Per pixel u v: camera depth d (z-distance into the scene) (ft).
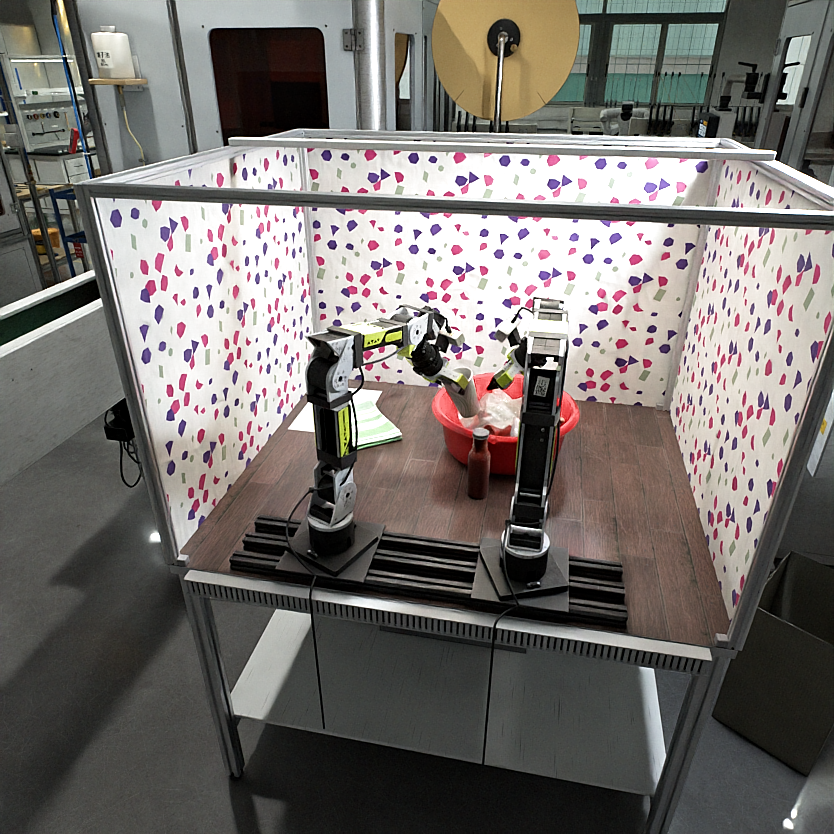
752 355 4.165
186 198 3.208
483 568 4.330
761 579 3.606
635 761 5.142
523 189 5.869
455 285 6.427
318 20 5.868
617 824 5.450
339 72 6.036
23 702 6.465
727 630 4.019
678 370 6.308
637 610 4.163
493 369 6.780
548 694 5.684
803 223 2.721
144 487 9.729
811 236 3.413
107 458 10.434
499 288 6.353
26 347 5.017
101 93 6.655
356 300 6.715
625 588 4.337
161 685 6.647
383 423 6.197
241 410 5.409
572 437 6.080
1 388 4.832
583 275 6.131
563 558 4.420
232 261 4.997
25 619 7.425
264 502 5.168
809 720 5.595
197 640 4.918
